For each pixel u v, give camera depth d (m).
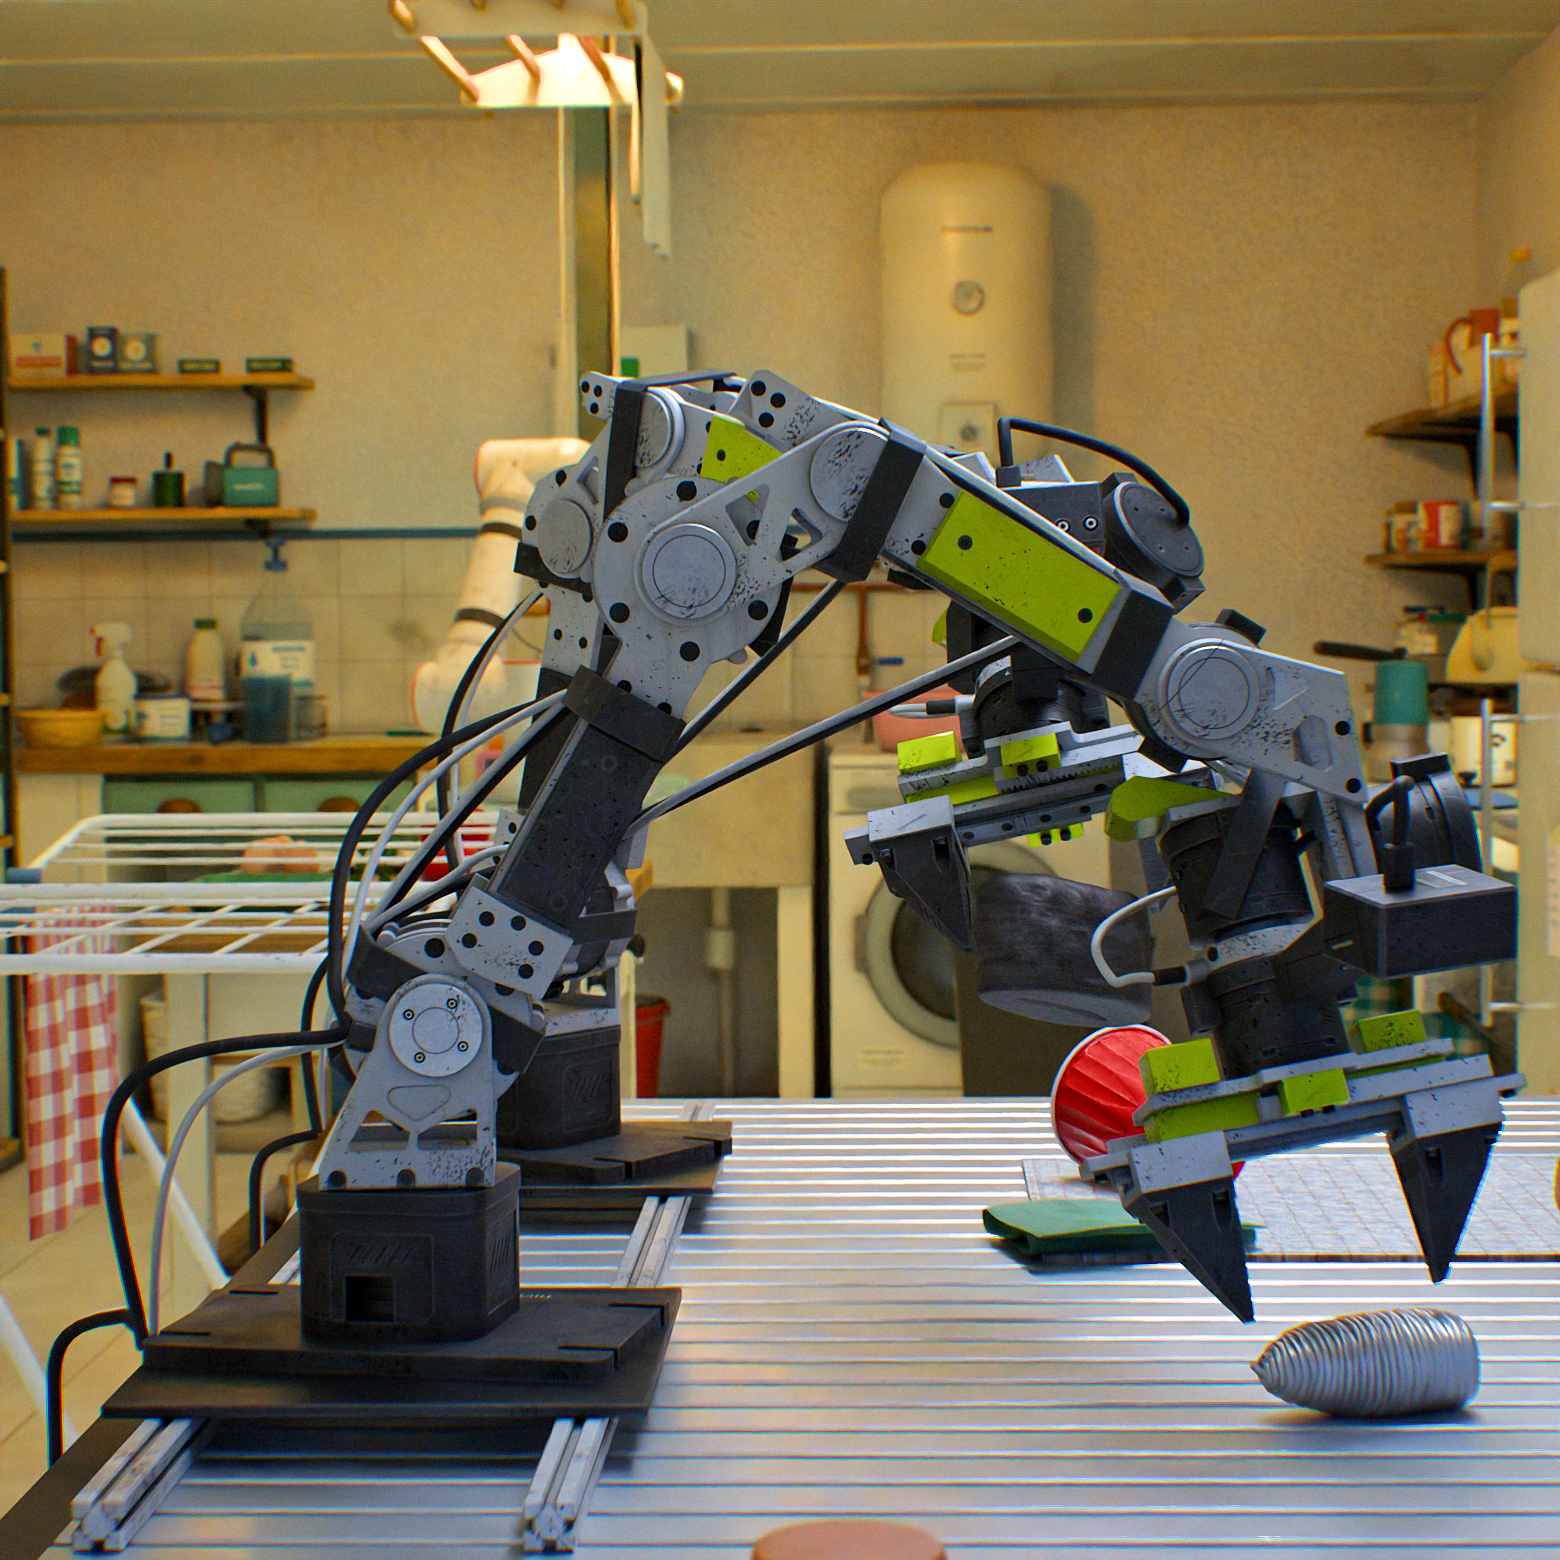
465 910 1.438
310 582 7.795
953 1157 2.108
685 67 7.004
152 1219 6.530
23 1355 2.581
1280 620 7.704
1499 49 6.874
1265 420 7.680
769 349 7.725
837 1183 2.025
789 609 7.682
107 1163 1.440
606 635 1.899
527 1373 1.409
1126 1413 1.450
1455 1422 1.429
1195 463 7.693
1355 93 7.422
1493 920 1.352
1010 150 7.672
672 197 7.715
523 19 5.047
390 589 7.787
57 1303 5.762
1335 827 1.478
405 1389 1.397
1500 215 7.282
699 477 1.448
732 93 7.379
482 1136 1.444
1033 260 7.342
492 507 5.427
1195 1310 1.654
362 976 1.443
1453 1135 1.457
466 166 7.734
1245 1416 1.442
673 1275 1.751
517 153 7.727
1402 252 7.642
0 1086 7.308
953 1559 1.235
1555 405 3.296
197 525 7.813
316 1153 3.935
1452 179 7.628
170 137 7.763
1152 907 1.600
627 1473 1.359
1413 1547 1.244
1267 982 1.459
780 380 1.442
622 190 7.720
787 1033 7.238
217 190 7.764
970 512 1.446
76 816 7.266
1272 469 7.686
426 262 7.751
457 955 1.439
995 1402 1.473
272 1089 7.559
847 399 7.724
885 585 7.707
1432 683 5.689
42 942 2.869
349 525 7.796
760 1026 7.816
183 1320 1.488
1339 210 7.643
